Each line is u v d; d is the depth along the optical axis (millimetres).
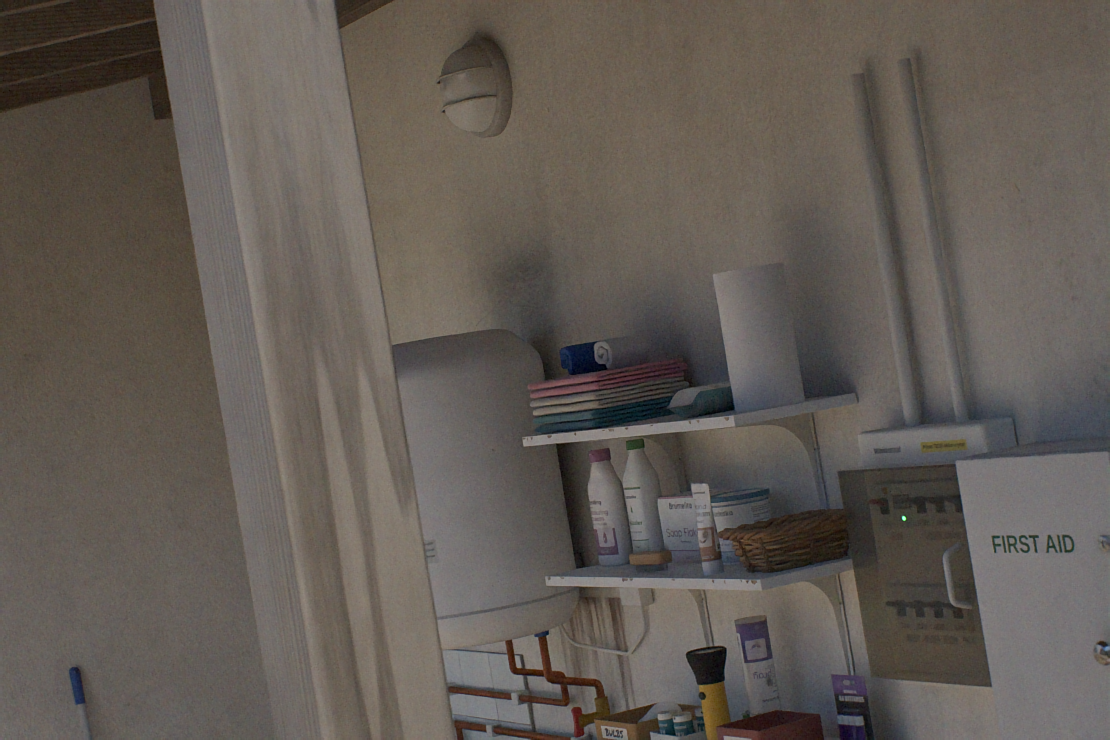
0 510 5892
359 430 1567
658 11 3970
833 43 3539
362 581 1560
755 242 3810
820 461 3736
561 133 4334
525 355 4346
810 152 3635
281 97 1558
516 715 4852
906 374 3453
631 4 4045
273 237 1548
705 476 4058
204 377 6181
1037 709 3103
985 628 3177
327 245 1566
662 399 3991
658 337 4130
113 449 6046
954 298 3370
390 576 1570
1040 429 3243
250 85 1548
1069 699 3041
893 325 3456
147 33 5520
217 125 1545
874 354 3563
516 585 4262
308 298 1557
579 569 4156
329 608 1547
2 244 5946
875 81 3460
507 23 4459
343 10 4984
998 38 3200
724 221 3883
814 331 3697
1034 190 3180
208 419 6178
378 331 1579
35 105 6016
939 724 3555
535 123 4418
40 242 5995
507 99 4481
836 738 3801
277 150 1554
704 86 3877
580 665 4583
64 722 5930
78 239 6044
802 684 3880
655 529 4022
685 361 4060
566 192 4351
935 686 3550
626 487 4052
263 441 1556
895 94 3422
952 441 3321
